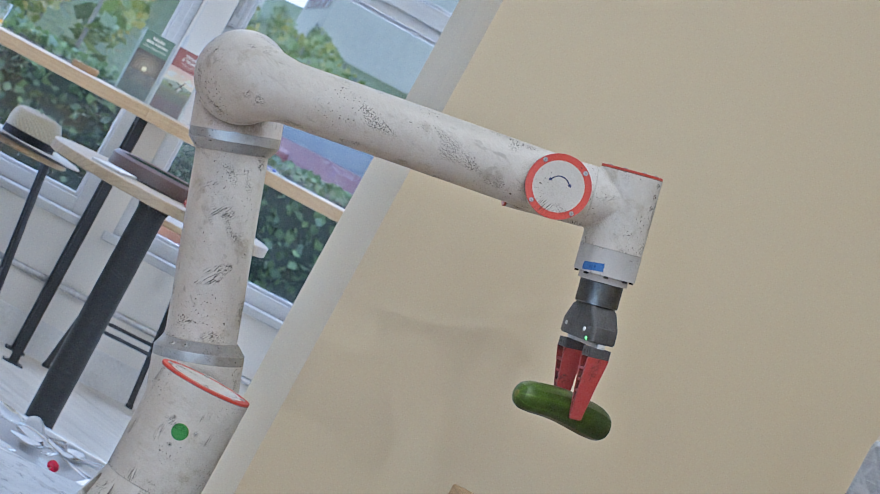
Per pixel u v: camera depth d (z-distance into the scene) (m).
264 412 3.211
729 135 3.185
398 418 3.138
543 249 3.151
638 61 3.148
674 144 3.171
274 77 2.496
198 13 6.856
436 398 3.145
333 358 3.112
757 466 3.247
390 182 3.205
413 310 3.126
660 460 3.218
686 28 3.156
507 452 3.173
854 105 3.215
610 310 2.659
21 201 6.816
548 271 3.156
